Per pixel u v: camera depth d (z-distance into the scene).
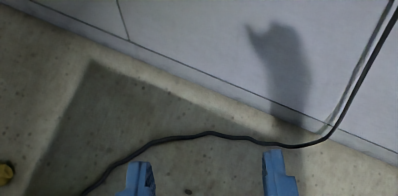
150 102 1.439
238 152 1.441
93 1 1.251
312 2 0.951
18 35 1.430
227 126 1.457
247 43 1.171
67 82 1.416
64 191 1.335
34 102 1.386
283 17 1.027
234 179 1.418
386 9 0.895
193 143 1.427
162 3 1.144
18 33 1.432
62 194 1.332
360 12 0.927
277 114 1.467
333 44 1.051
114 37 1.387
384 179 1.491
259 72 1.280
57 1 1.321
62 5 1.332
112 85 1.435
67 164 1.355
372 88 1.155
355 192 1.465
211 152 1.428
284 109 1.418
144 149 1.390
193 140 1.429
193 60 1.351
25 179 1.327
